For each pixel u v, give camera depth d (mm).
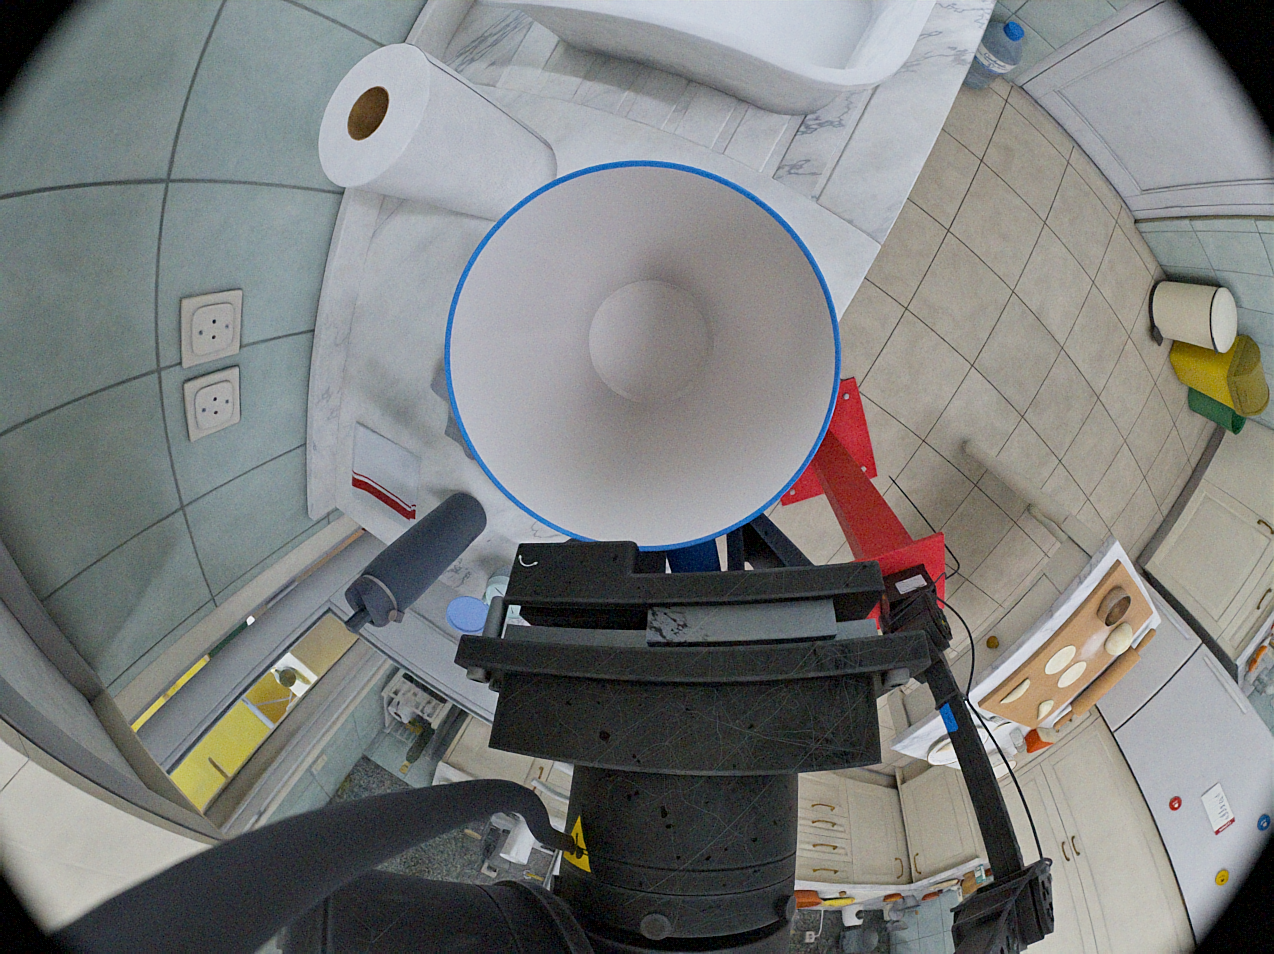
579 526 103
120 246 131
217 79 116
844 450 1051
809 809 1606
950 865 1105
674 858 54
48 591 127
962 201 814
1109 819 522
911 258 956
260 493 477
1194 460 703
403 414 540
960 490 1210
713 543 118
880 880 1257
